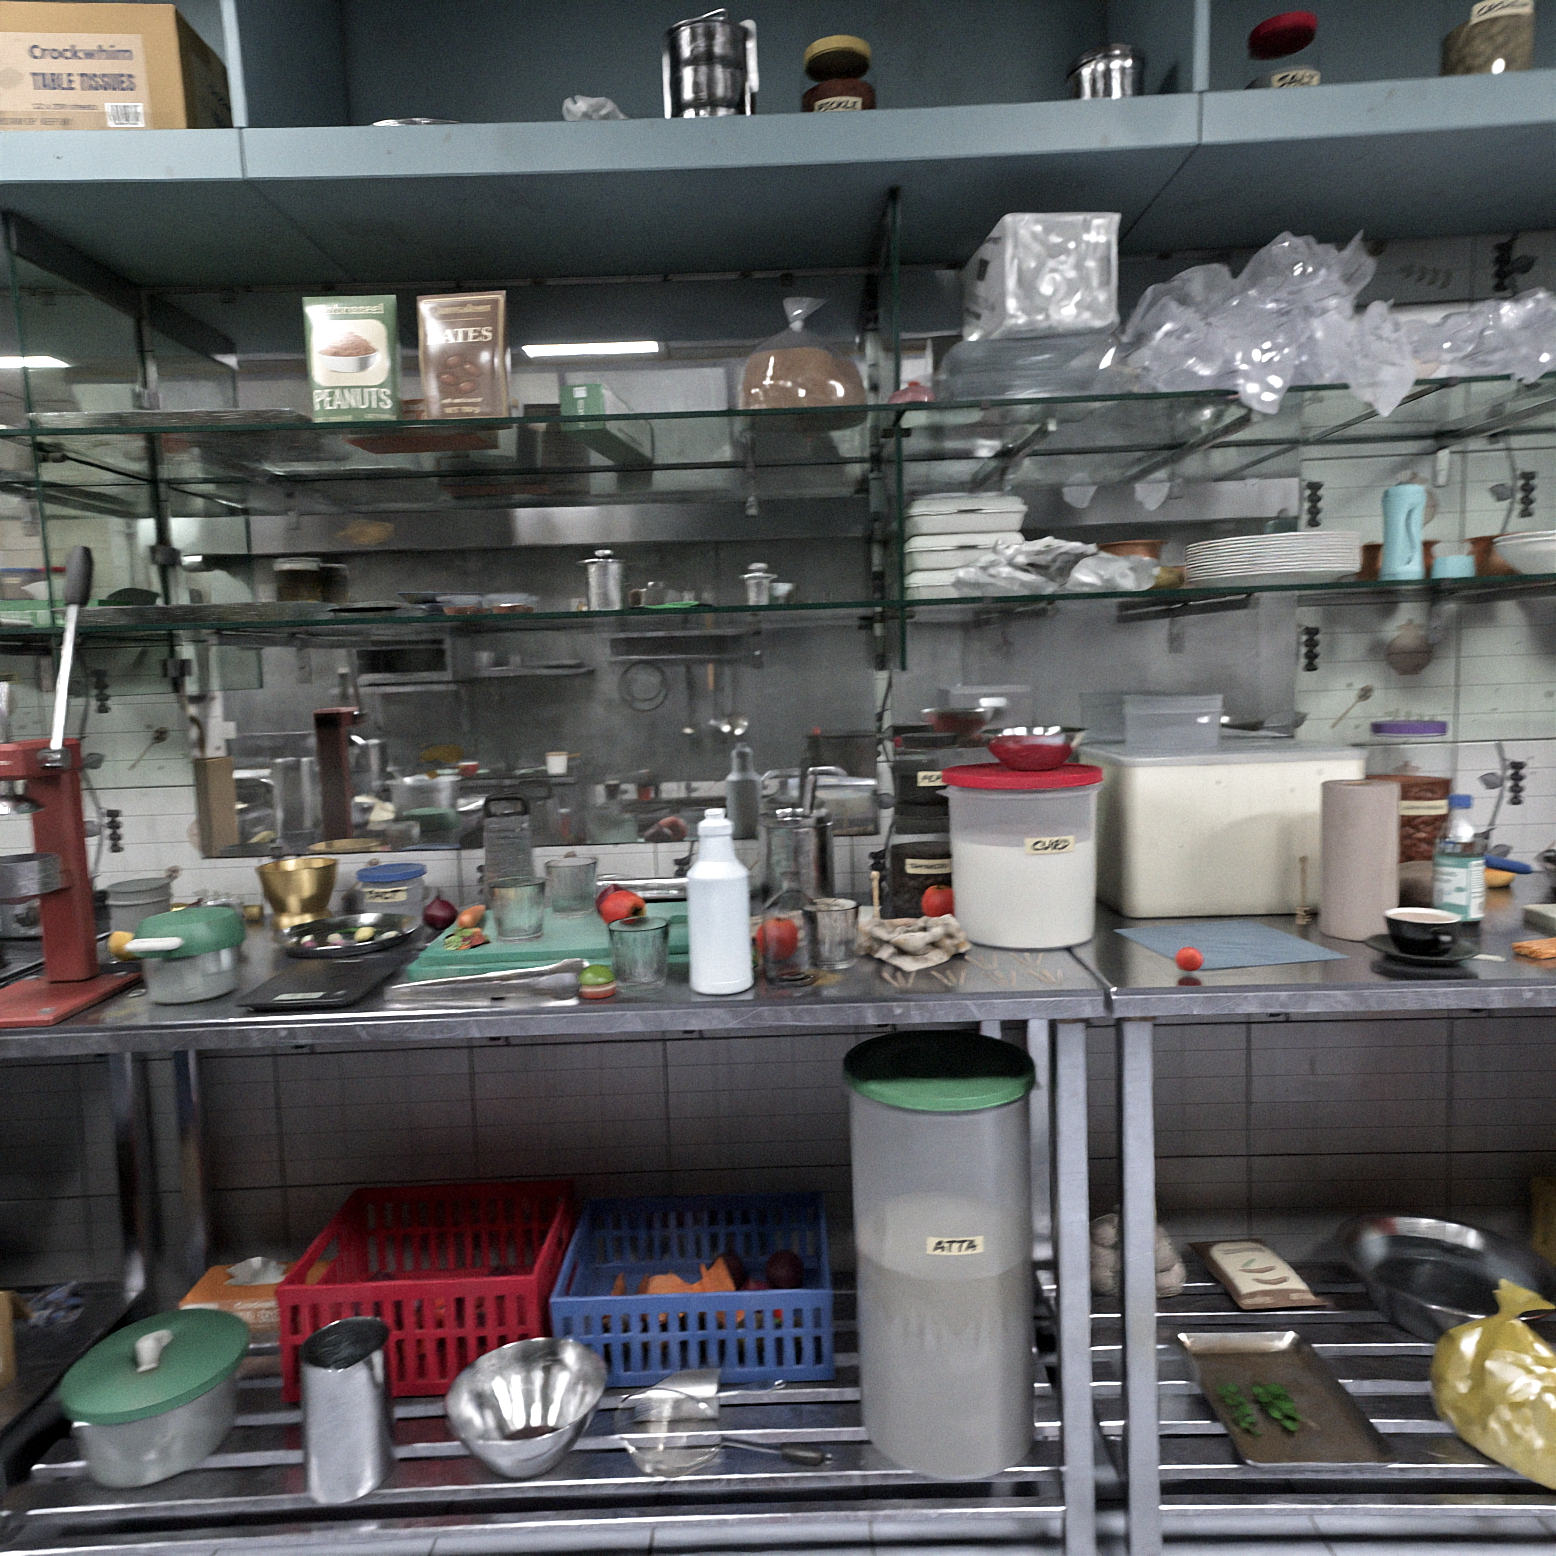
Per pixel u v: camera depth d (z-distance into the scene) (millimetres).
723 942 1513
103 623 1739
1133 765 1840
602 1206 2156
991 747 1759
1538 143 1698
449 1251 2169
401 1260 2171
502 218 1796
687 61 1748
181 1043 1509
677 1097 2228
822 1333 1830
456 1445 1742
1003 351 1780
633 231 1864
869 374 2083
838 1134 2234
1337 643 2136
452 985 1543
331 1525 1620
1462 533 2117
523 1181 2158
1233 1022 2210
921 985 1538
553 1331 1832
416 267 2001
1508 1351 1652
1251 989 1496
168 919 1582
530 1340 1817
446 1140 2238
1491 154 1725
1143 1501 1587
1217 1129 2230
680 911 1890
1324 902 1737
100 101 1729
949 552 1911
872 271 1994
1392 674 2141
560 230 1851
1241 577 1745
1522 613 2130
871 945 1703
